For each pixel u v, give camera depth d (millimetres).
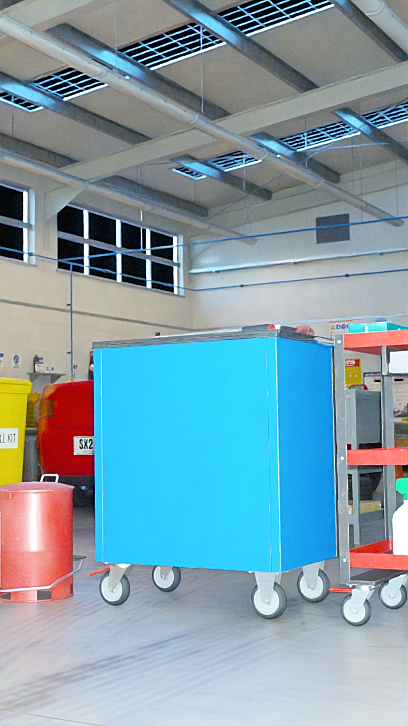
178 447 3404
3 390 5620
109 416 3552
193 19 10257
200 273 17919
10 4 9684
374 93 12030
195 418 3377
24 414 5799
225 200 17439
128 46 11107
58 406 7814
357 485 5266
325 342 3199
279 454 3221
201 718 2142
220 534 3307
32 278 14204
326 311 16672
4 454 5654
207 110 12919
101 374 3580
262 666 2611
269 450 3234
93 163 14149
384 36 11380
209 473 3339
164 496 3421
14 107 12386
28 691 2392
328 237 16714
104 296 15676
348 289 16498
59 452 7758
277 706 2226
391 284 16135
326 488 3528
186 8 10078
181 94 12376
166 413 3435
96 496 3562
